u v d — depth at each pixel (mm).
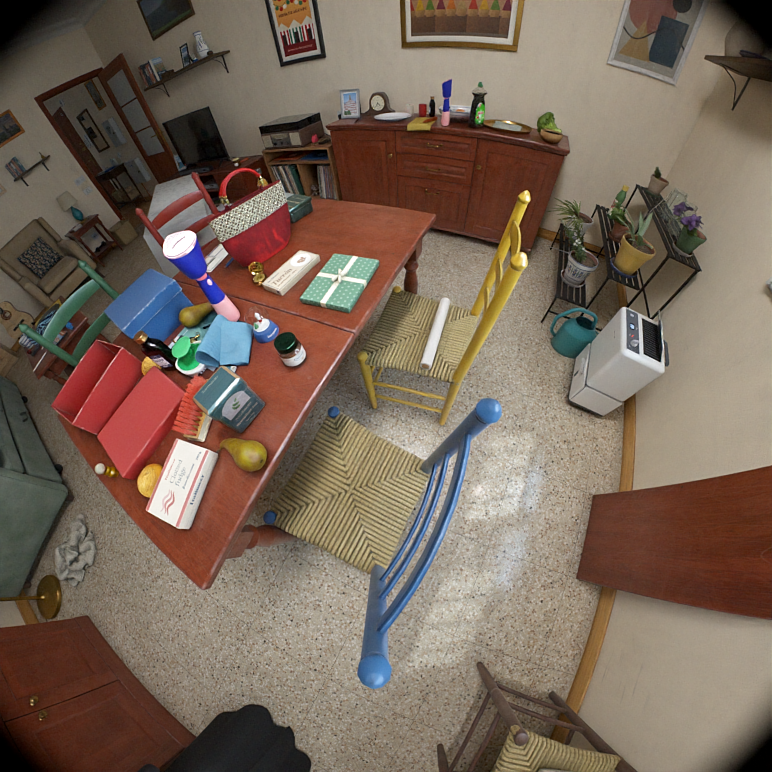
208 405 441
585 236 1835
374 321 1664
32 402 1637
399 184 1802
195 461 477
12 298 1880
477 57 1137
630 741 376
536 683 745
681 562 540
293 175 2124
